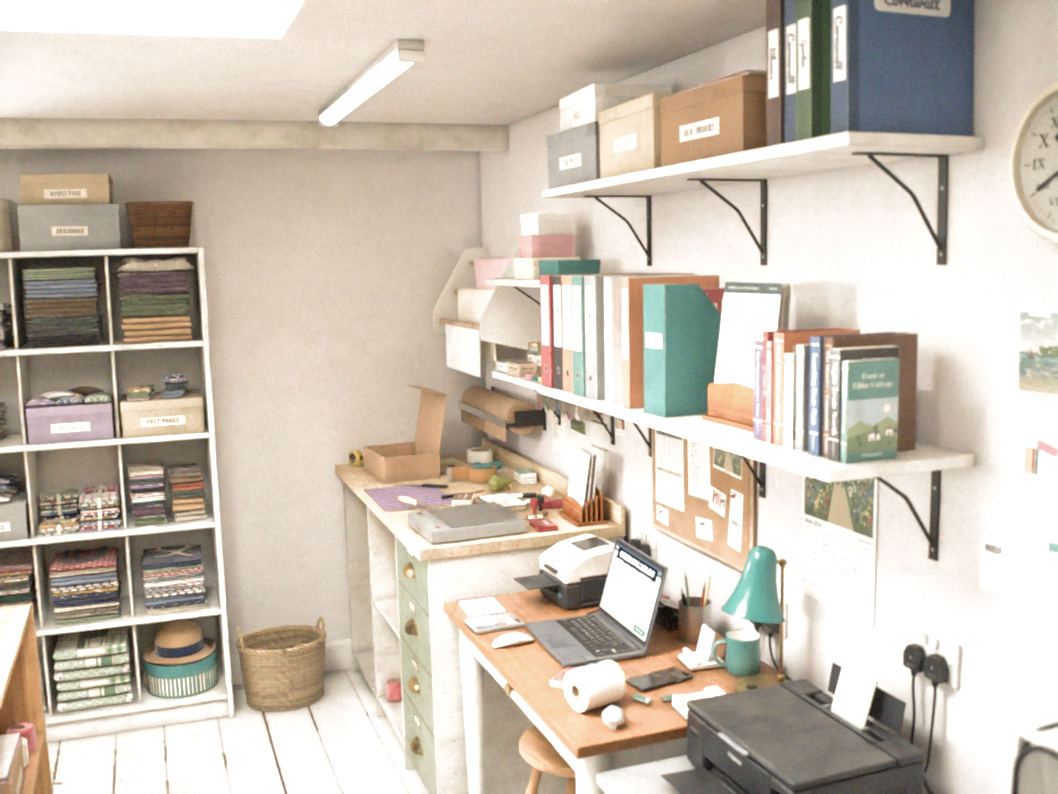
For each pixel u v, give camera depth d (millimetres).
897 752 1893
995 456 1824
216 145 3726
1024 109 1707
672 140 2274
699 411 2411
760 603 2273
